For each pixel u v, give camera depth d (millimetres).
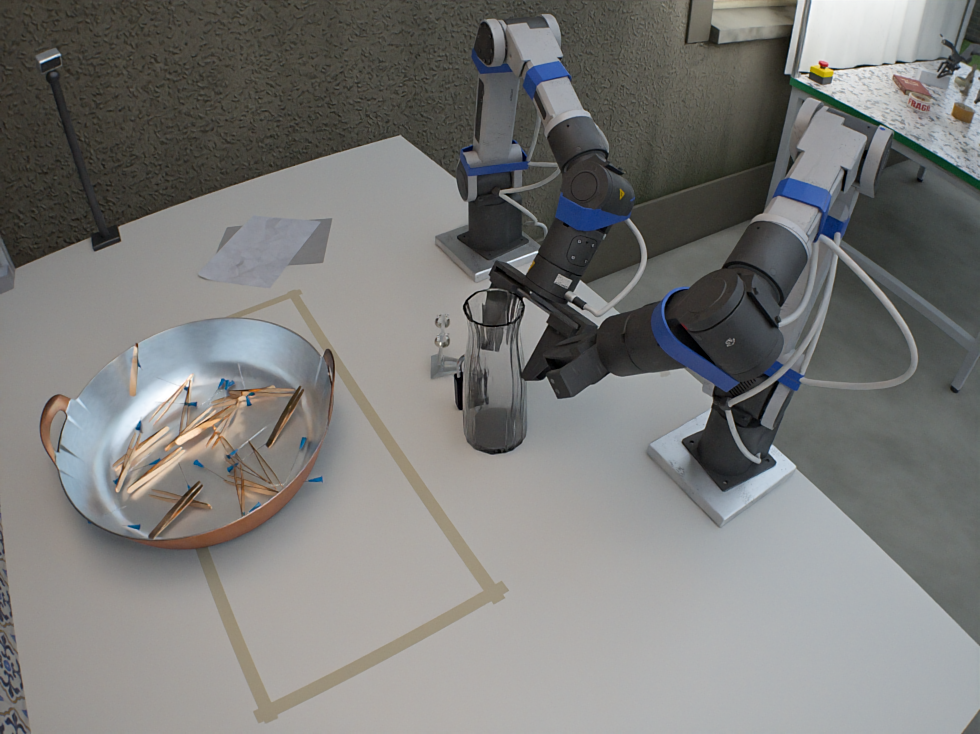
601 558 731
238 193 1332
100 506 739
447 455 839
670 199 2477
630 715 599
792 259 496
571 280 743
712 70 2195
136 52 1226
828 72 2170
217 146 1469
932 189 3215
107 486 781
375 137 1692
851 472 1851
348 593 699
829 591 686
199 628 659
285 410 864
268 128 1515
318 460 832
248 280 1107
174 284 1105
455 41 1637
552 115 736
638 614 680
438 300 1063
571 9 1753
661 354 539
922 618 648
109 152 1323
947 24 2640
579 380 584
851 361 2201
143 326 1024
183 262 1153
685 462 805
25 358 970
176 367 911
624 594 698
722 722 587
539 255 749
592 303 1057
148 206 1456
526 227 2184
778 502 779
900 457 1884
